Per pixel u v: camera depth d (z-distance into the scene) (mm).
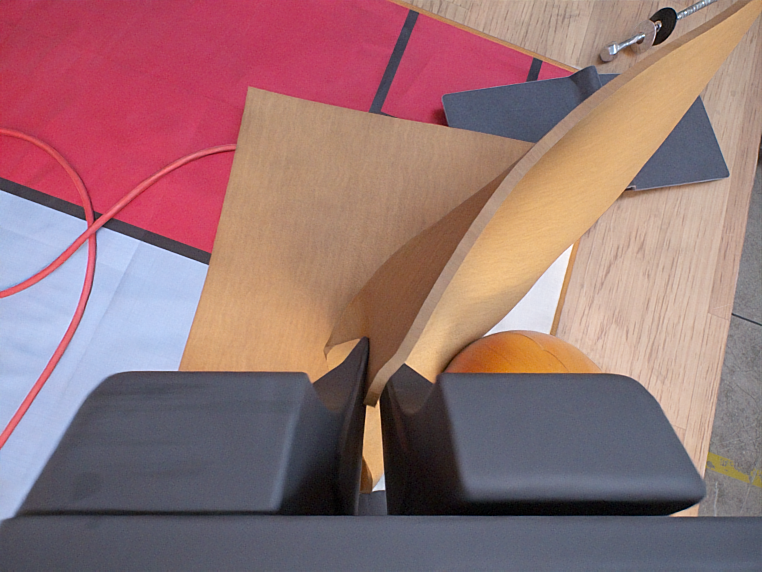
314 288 187
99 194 203
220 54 223
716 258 232
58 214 200
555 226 153
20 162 202
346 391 81
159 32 222
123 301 195
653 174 222
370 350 117
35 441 181
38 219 198
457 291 168
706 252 232
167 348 193
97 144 208
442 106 231
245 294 189
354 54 231
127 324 194
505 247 156
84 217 201
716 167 237
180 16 225
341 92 226
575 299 219
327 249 190
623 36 253
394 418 70
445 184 200
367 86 228
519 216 142
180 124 214
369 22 236
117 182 205
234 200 195
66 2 220
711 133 242
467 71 236
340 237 192
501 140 208
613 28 253
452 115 212
